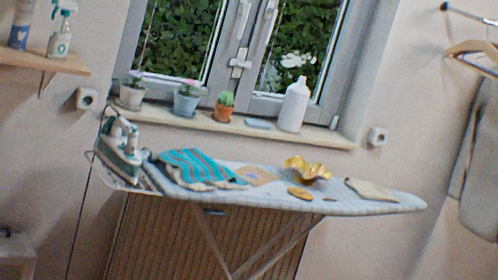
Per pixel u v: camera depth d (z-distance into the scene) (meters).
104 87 3.076
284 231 3.207
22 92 2.966
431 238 3.899
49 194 3.118
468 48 3.439
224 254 3.389
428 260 3.932
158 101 3.341
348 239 3.715
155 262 3.273
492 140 3.622
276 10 3.328
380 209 3.127
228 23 3.337
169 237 3.264
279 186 3.052
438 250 3.937
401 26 3.489
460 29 3.608
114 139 2.895
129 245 3.213
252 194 2.892
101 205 3.212
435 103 3.675
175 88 3.333
